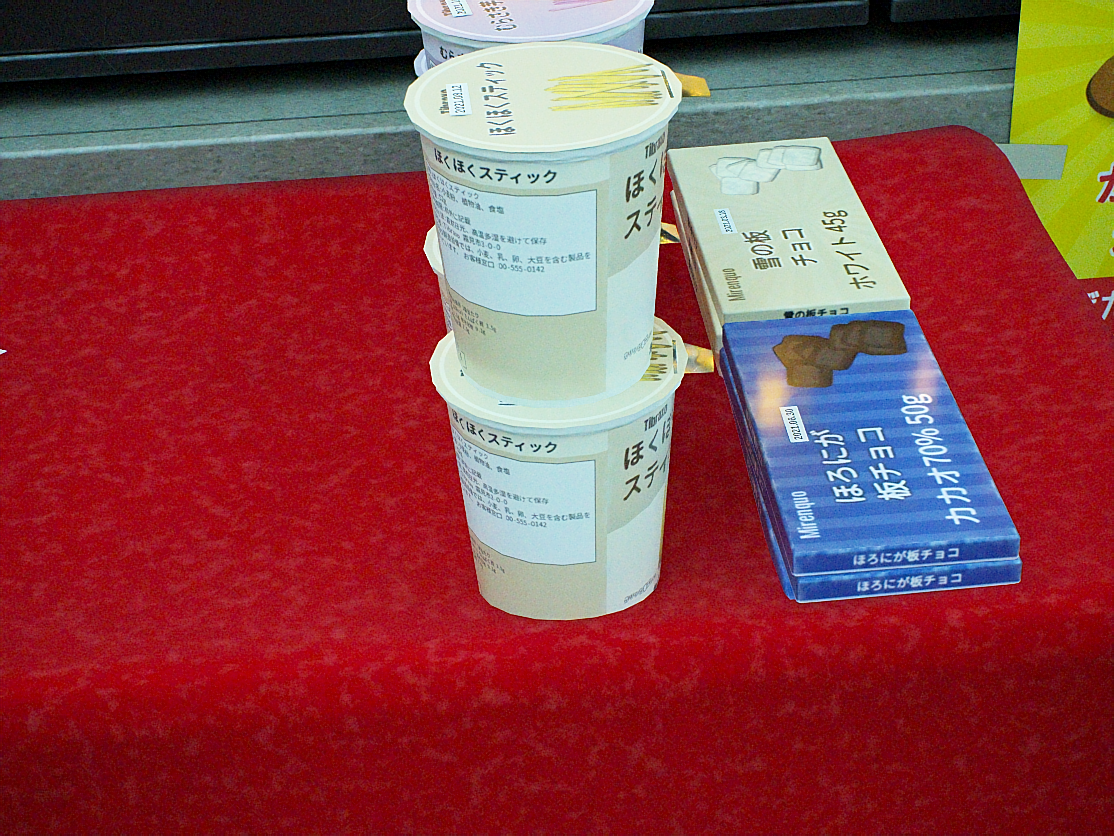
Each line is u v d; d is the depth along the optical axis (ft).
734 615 2.221
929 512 2.268
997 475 2.485
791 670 2.192
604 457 2.113
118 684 2.148
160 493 2.546
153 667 2.180
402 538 2.439
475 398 2.120
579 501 2.138
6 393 2.771
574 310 2.030
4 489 2.570
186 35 3.206
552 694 2.183
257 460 2.599
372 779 2.233
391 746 2.207
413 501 2.511
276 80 3.333
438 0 2.256
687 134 3.201
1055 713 2.264
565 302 2.021
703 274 2.820
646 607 2.251
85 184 3.164
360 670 2.147
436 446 2.611
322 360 2.809
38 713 2.137
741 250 2.817
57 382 2.788
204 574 2.386
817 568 2.223
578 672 2.168
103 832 2.246
